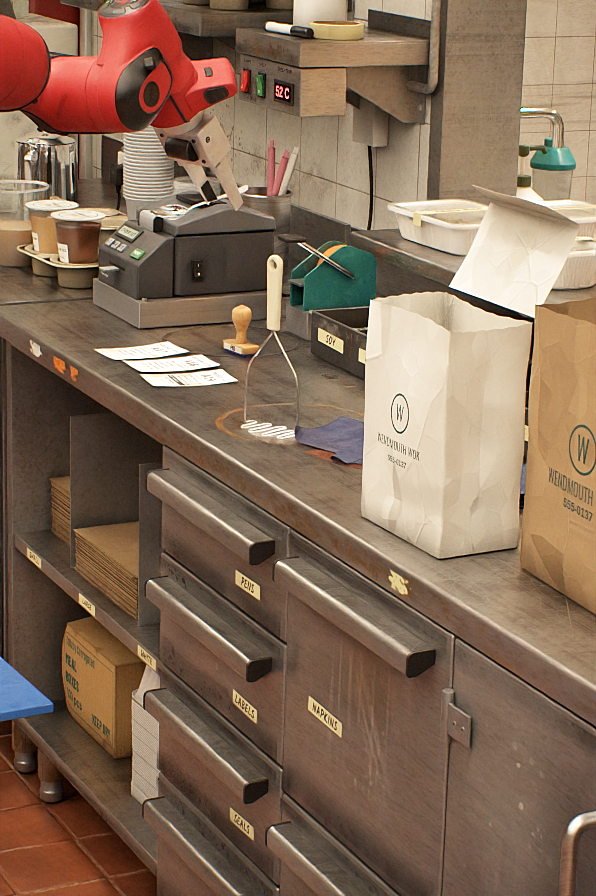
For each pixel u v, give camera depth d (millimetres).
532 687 2279
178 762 3173
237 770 2918
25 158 4399
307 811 2811
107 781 3651
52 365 3492
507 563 2521
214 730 3043
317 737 2747
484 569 2499
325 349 3428
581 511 2359
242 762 2944
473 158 3759
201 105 2888
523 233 2578
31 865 3735
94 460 3655
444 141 3726
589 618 2353
